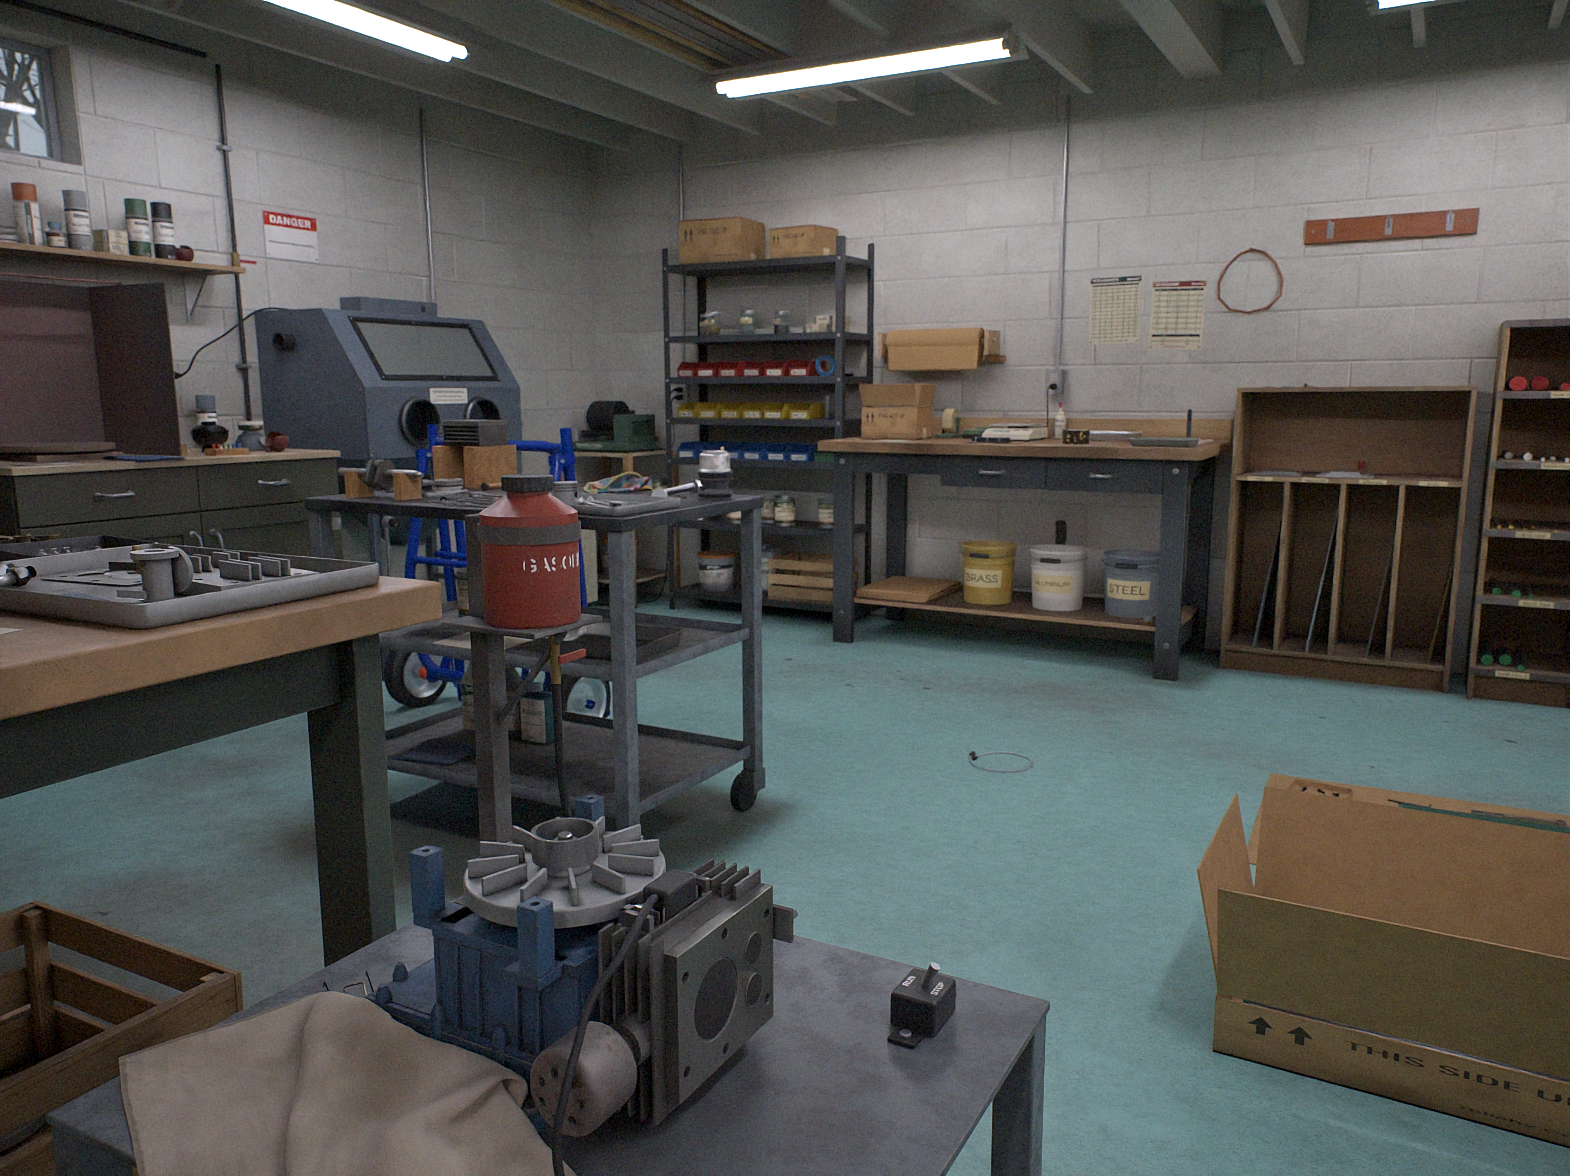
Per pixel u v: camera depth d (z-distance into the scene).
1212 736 3.776
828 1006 0.991
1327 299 4.610
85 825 3.041
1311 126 4.551
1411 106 4.385
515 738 3.216
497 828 1.177
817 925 2.450
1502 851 2.175
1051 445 4.530
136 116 4.111
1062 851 2.840
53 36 3.862
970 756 3.538
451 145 5.379
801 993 1.012
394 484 2.863
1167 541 4.415
